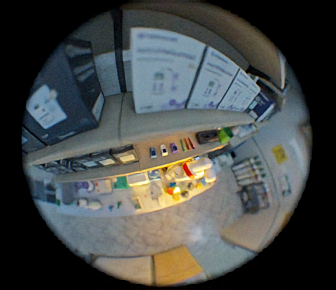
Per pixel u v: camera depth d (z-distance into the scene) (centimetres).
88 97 12.1
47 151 9.3
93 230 70.5
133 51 8.4
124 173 42.5
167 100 21.1
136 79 13.4
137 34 5.8
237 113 35.0
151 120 20.7
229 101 27.9
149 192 76.3
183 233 104.8
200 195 155.7
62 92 6.0
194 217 126.8
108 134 16.7
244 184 165.6
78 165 31.6
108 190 62.2
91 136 15.6
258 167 127.0
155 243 86.8
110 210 56.8
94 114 15.2
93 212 49.1
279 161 72.6
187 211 134.2
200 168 50.8
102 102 20.7
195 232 105.9
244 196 141.6
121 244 71.2
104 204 58.5
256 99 29.8
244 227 76.0
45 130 7.0
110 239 71.5
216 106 28.9
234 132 82.1
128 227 99.2
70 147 12.7
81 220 72.4
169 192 68.7
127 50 15.4
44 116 5.3
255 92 24.5
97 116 16.9
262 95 33.5
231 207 137.6
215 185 170.9
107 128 17.5
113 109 21.5
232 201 146.9
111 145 16.7
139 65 11.1
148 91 17.0
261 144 118.8
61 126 10.1
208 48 9.8
